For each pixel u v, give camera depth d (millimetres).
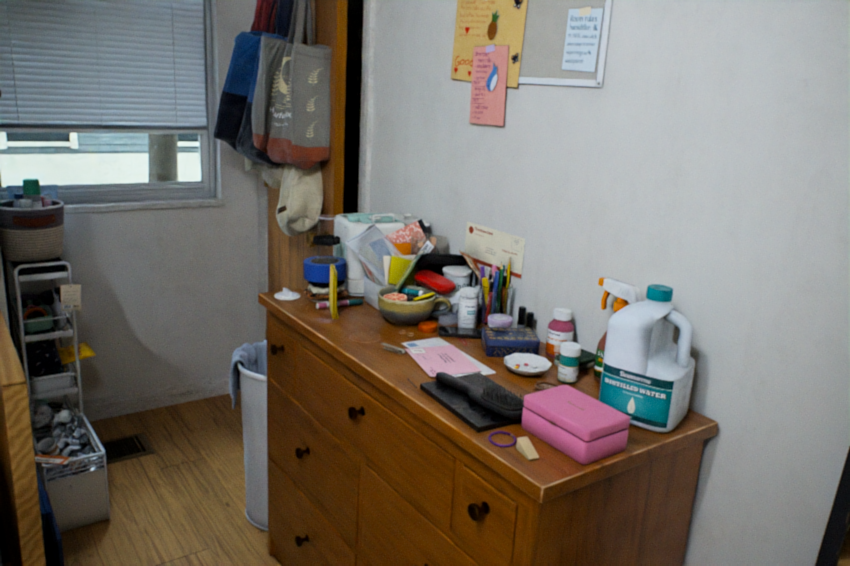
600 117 1565
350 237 1998
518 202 1812
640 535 1365
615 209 1559
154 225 2973
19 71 2586
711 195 1365
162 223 2990
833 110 1167
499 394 1334
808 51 1189
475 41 1864
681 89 1393
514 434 1286
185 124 2961
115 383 3044
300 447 1933
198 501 2495
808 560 1287
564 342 1531
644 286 1518
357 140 3132
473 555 1326
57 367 2501
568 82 1619
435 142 2075
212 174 3118
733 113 1310
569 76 1615
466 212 1992
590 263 1636
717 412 1407
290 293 1989
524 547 1201
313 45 2412
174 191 3048
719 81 1326
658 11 1416
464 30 1895
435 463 1391
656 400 1305
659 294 1318
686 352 1323
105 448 2845
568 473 1165
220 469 2704
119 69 2774
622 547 1339
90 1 2666
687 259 1424
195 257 3107
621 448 1238
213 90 3032
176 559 2194
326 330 1759
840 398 1209
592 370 1604
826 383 1225
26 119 2634
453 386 1426
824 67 1171
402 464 1495
